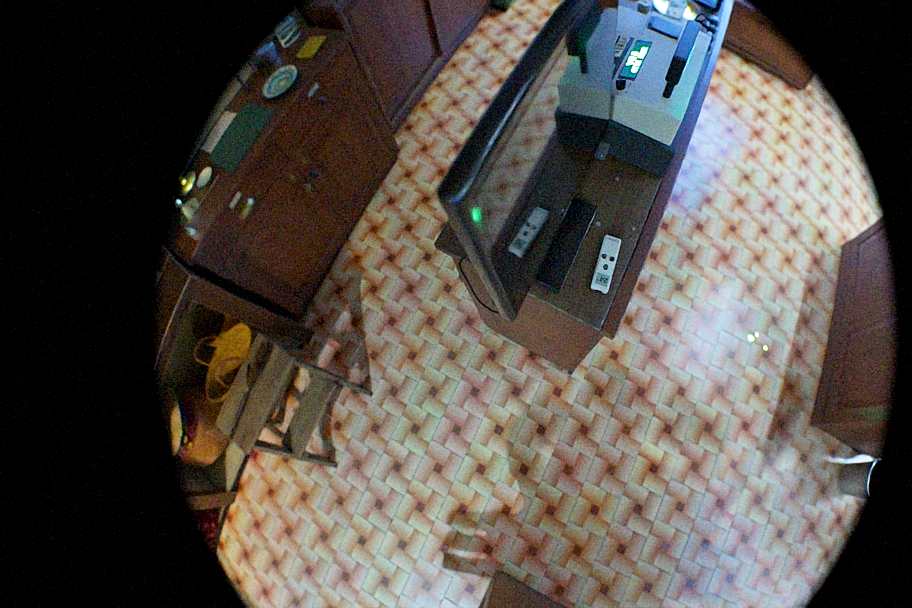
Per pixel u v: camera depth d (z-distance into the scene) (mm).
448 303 1844
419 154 2069
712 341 1765
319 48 1254
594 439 1670
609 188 938
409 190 2011
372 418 1716
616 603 1496
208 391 1438
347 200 1759
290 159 1318
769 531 1540
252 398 1308
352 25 1430
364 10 1437
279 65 1249
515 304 679
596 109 679
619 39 852
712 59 1056
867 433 1327
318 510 1615
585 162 759
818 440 1629
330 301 1864
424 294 1859
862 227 1909
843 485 1522
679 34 842
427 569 1549
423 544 1576
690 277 1847
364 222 1970
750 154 2030
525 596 1367
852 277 1689
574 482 1627
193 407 1384
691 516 1575
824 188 1974
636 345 1771
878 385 1248
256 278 1400
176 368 1467
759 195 1960
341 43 1255
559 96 484
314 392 1530
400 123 2113
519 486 1629
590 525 1581
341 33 1269
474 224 406
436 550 1569
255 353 1281
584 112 617
